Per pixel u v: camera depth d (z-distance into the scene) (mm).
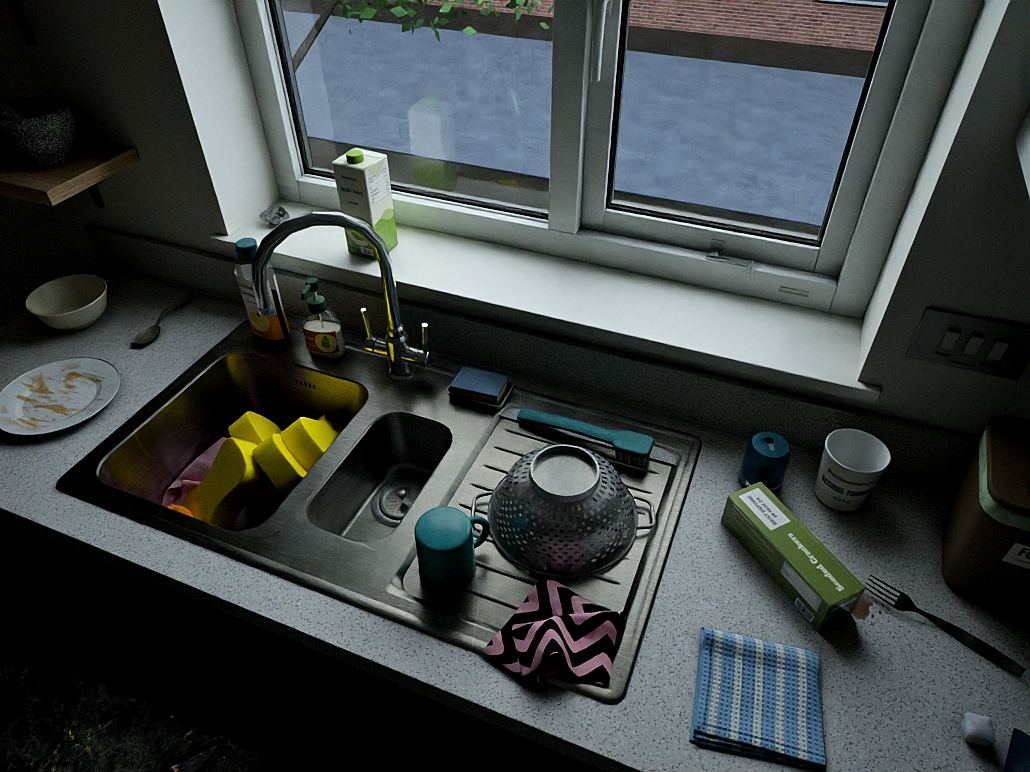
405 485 1312
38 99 1347
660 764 837
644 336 1204
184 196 1443
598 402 1305
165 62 1253
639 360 1236
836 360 1153
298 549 1064
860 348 1173
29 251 1778
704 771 831
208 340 1449
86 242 1664
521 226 1384
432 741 1145
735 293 1299
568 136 1234
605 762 853
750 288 1279
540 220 1384
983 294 964
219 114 1362
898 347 1057
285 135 1468
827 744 853
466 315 1338
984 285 957
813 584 945
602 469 1072
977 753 845
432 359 1318
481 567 1046
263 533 1086
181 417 1344
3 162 1356
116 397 1322
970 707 885
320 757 1444
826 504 1120
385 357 1401
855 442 1116
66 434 1250
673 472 1177
